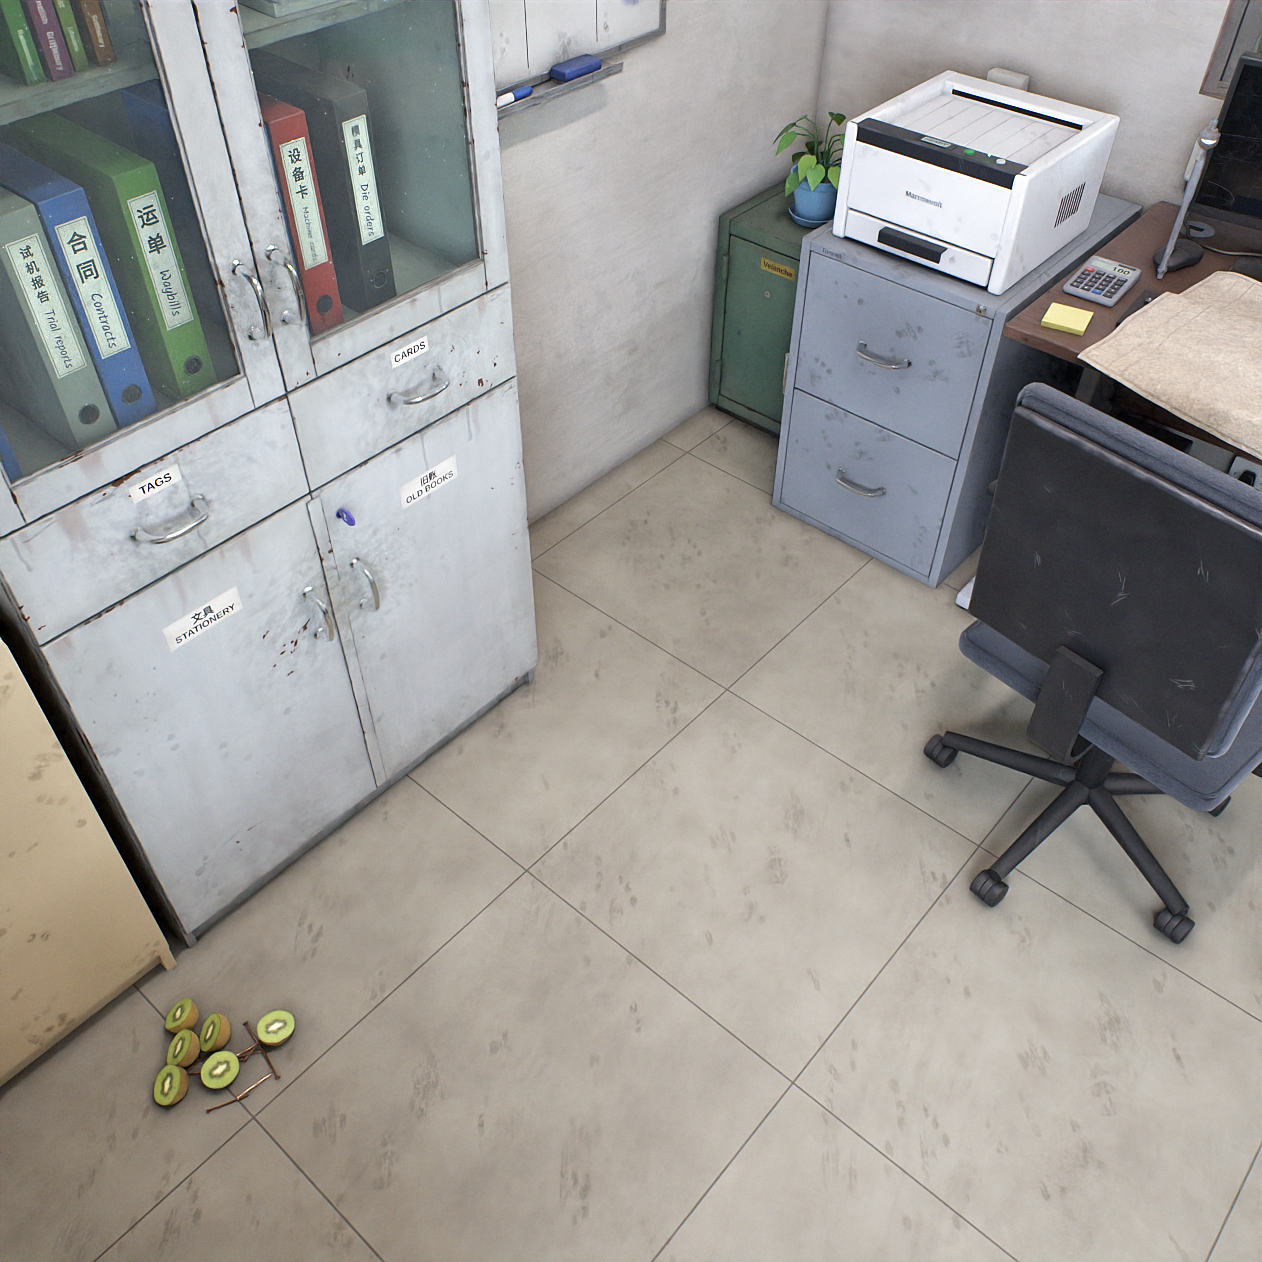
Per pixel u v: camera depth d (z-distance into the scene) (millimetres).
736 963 1980
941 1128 1782
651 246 2665
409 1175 1726
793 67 2759
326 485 1697
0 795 1498
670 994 1938
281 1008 1915
